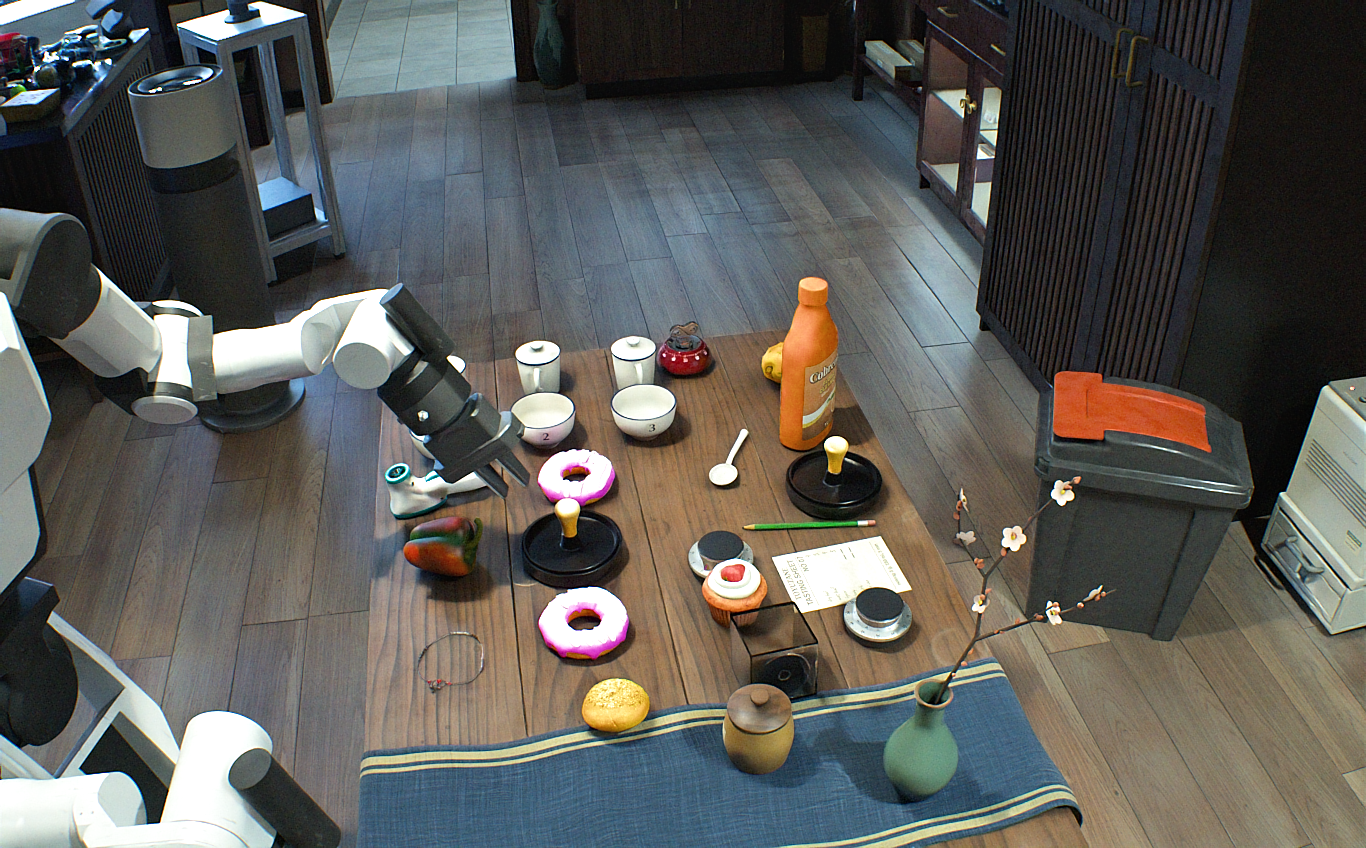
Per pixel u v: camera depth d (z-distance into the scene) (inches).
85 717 82.90
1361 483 82.37
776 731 43.72
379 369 47.20
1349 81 76.04
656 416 65.76
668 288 140.29
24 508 36.37
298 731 82.75
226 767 28.14
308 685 86.74
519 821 43.30
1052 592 89.20
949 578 54.76
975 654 50.50
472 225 156.89
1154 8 83.51
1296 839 71.90
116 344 44.14
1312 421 88.10
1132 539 84.43
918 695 41.08
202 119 98.62
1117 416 82.18
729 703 44.64
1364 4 72.48
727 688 49.22
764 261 146.03
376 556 56.61
